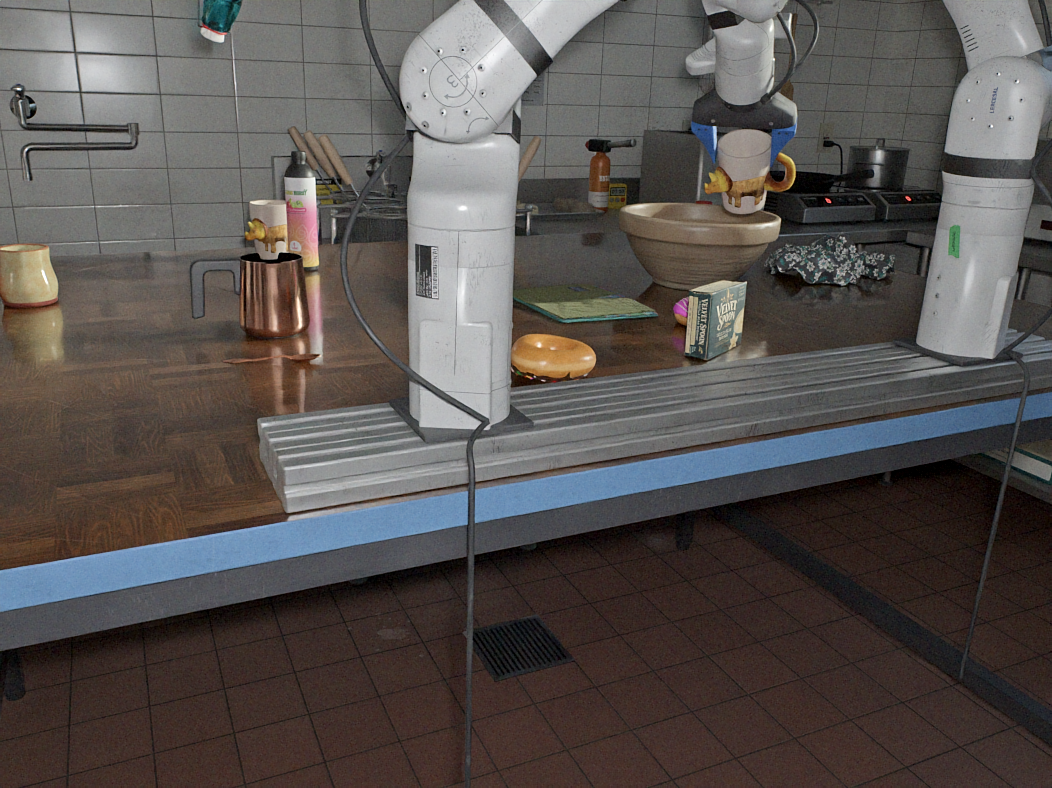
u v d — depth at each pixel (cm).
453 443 75.4
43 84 234.5
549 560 247.7
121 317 126.8
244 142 259.3
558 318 132.8
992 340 102.8
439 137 69.0
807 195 285.1
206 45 247.5
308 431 76.9
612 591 233.4
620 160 312.6
